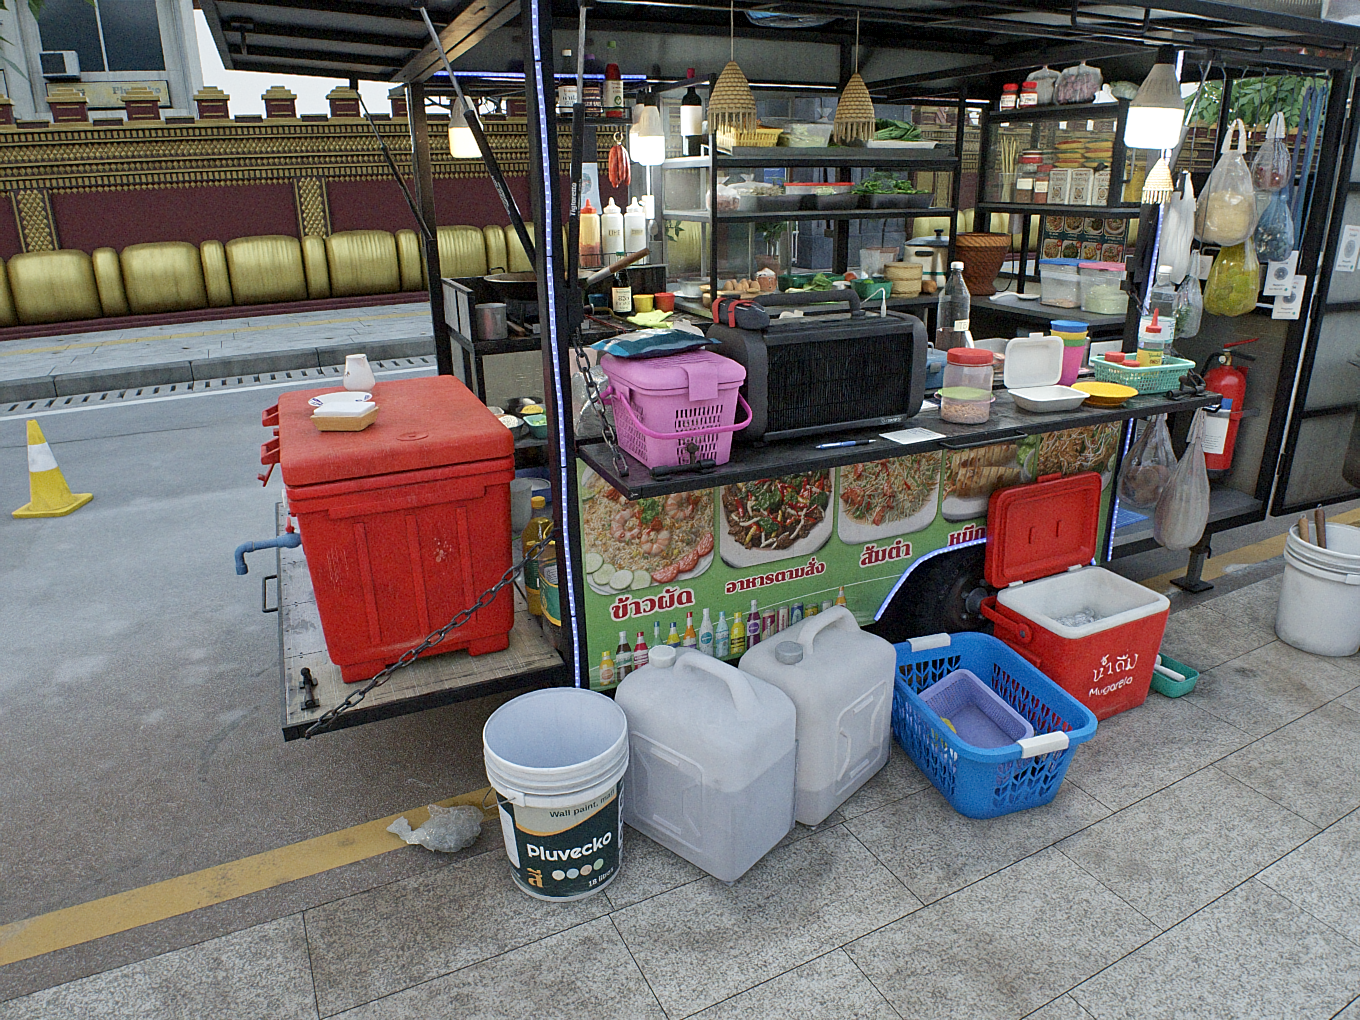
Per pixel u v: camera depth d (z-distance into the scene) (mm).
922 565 2574
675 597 2129
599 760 1744
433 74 2942
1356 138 2619
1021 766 2018
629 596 2074
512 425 2995
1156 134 2095
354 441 1888
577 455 1930
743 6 1720
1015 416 2080
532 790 1729
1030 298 3361
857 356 1870
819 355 1830
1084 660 2290
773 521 2178
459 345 3058
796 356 1830
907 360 1927
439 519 1946
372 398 2268
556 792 1724
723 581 2172
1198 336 3200
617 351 1719
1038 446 2478
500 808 1835
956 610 2629
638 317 3164
